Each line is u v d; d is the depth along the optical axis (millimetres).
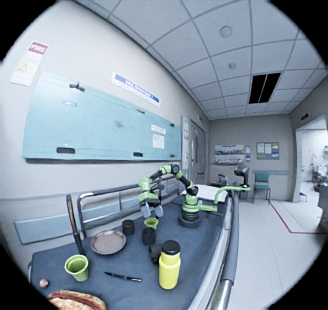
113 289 193
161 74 1293
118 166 833
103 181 722
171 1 407
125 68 825
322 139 2123
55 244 364
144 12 514
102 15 465
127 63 835
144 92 1045
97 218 568
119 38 703
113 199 779
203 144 2904
